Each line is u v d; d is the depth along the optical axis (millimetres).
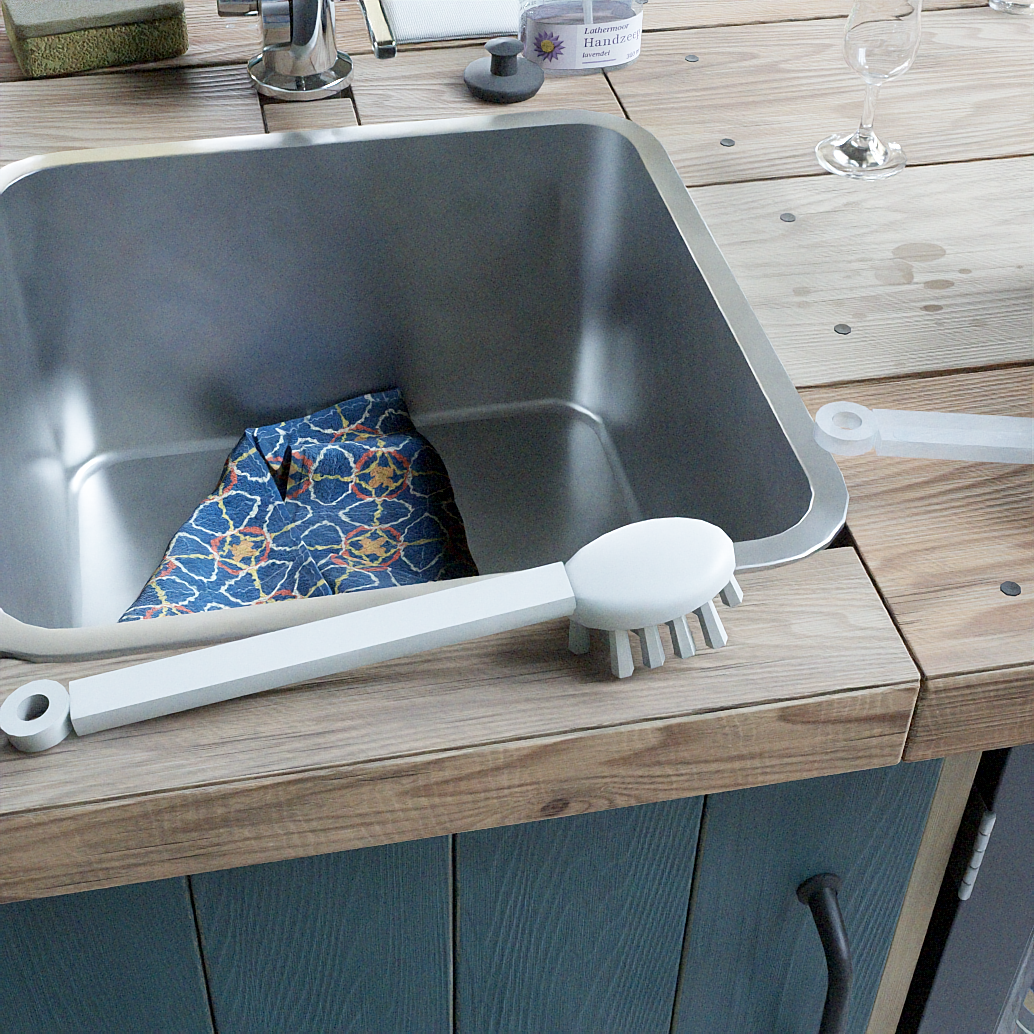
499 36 1005
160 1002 711
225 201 910
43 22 934
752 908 757
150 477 984
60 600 867
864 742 644
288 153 900
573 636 627
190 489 977
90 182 887
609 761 620
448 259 962
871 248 842
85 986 693
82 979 690
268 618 637
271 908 685
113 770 586
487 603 604
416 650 602
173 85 952
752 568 665
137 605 873
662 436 909
